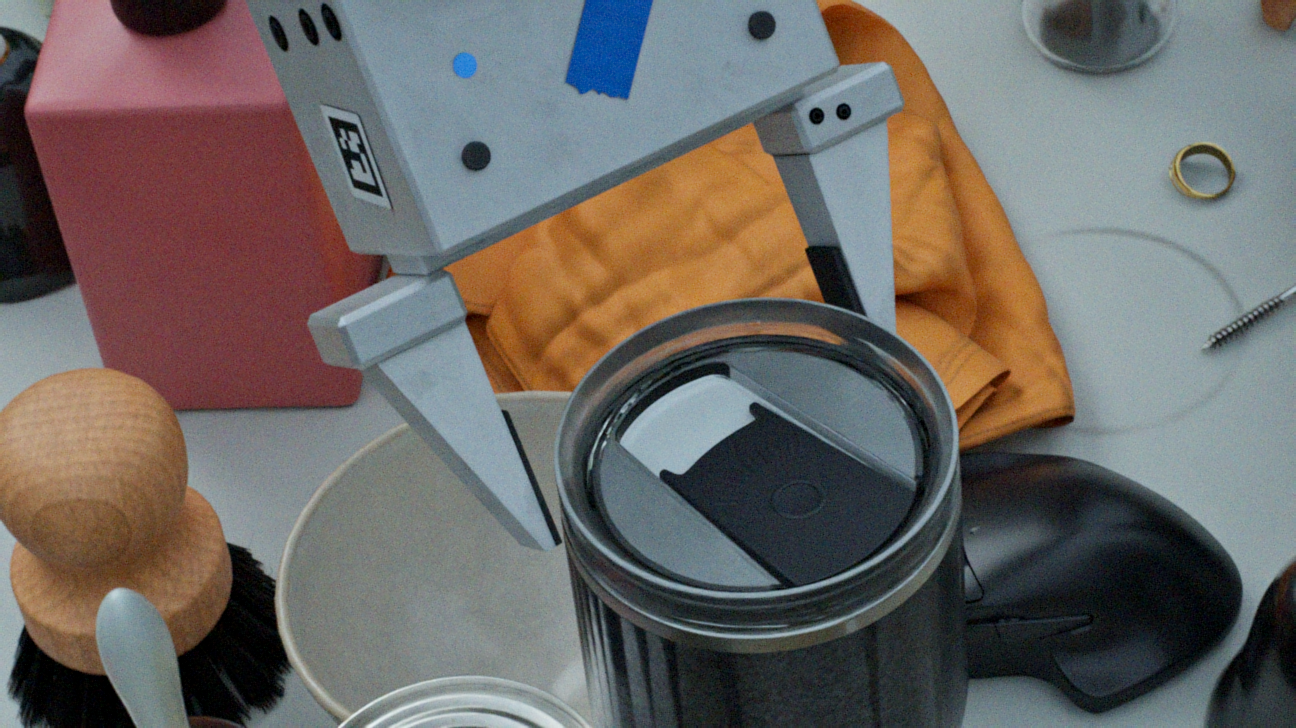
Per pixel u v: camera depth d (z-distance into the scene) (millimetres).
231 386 953
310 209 898
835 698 675
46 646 860
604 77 652
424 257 658
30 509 817
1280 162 1002
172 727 760
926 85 1011
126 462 818
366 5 629
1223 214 988
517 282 952
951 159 998
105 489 815
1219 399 934
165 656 742
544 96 647
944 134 1004
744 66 666
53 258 999
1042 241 986
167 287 922
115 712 879
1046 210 995
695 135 663
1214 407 932
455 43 638
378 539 874
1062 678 853
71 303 1002
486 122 642
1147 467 918
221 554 864
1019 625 845
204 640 889
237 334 936
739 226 939
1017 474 878
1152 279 971
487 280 970
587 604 683
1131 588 848
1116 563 845
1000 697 865
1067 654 853
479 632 882
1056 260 980
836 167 699
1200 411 932
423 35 635
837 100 695
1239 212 988
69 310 1000
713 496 680
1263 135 1011
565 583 887
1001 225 976
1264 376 939
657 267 942
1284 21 1033
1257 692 810
